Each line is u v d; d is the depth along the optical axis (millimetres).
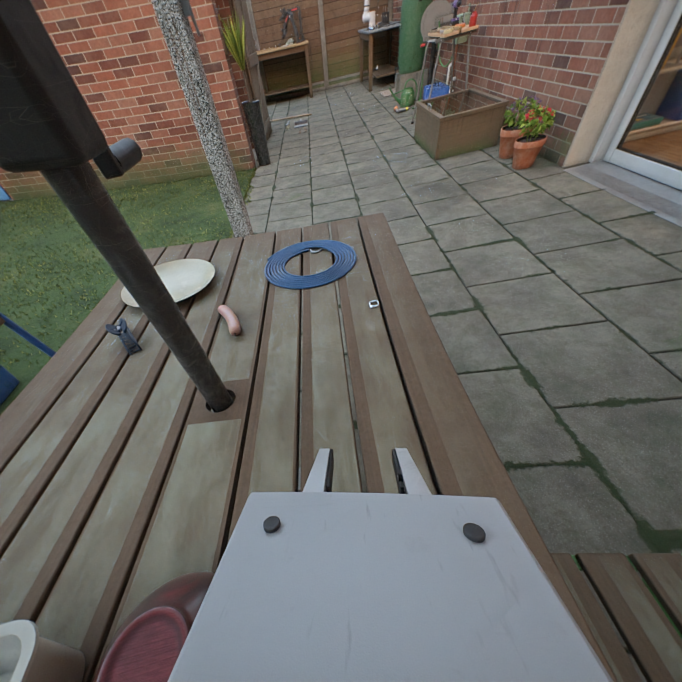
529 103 2827
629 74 2363
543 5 2865
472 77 4116
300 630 80
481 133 3331
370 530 104
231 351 620
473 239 2216
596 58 2389
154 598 299
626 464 1071
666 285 1608
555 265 1858
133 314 771
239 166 4437
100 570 378
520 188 2627
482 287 1830
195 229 3204
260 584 92
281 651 77
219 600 89
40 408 585
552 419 1209
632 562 544
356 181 3457
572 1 2567
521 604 82
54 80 248
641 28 2223
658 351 1357
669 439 1110
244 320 689
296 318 666
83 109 272
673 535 933
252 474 427
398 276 716
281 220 3045
